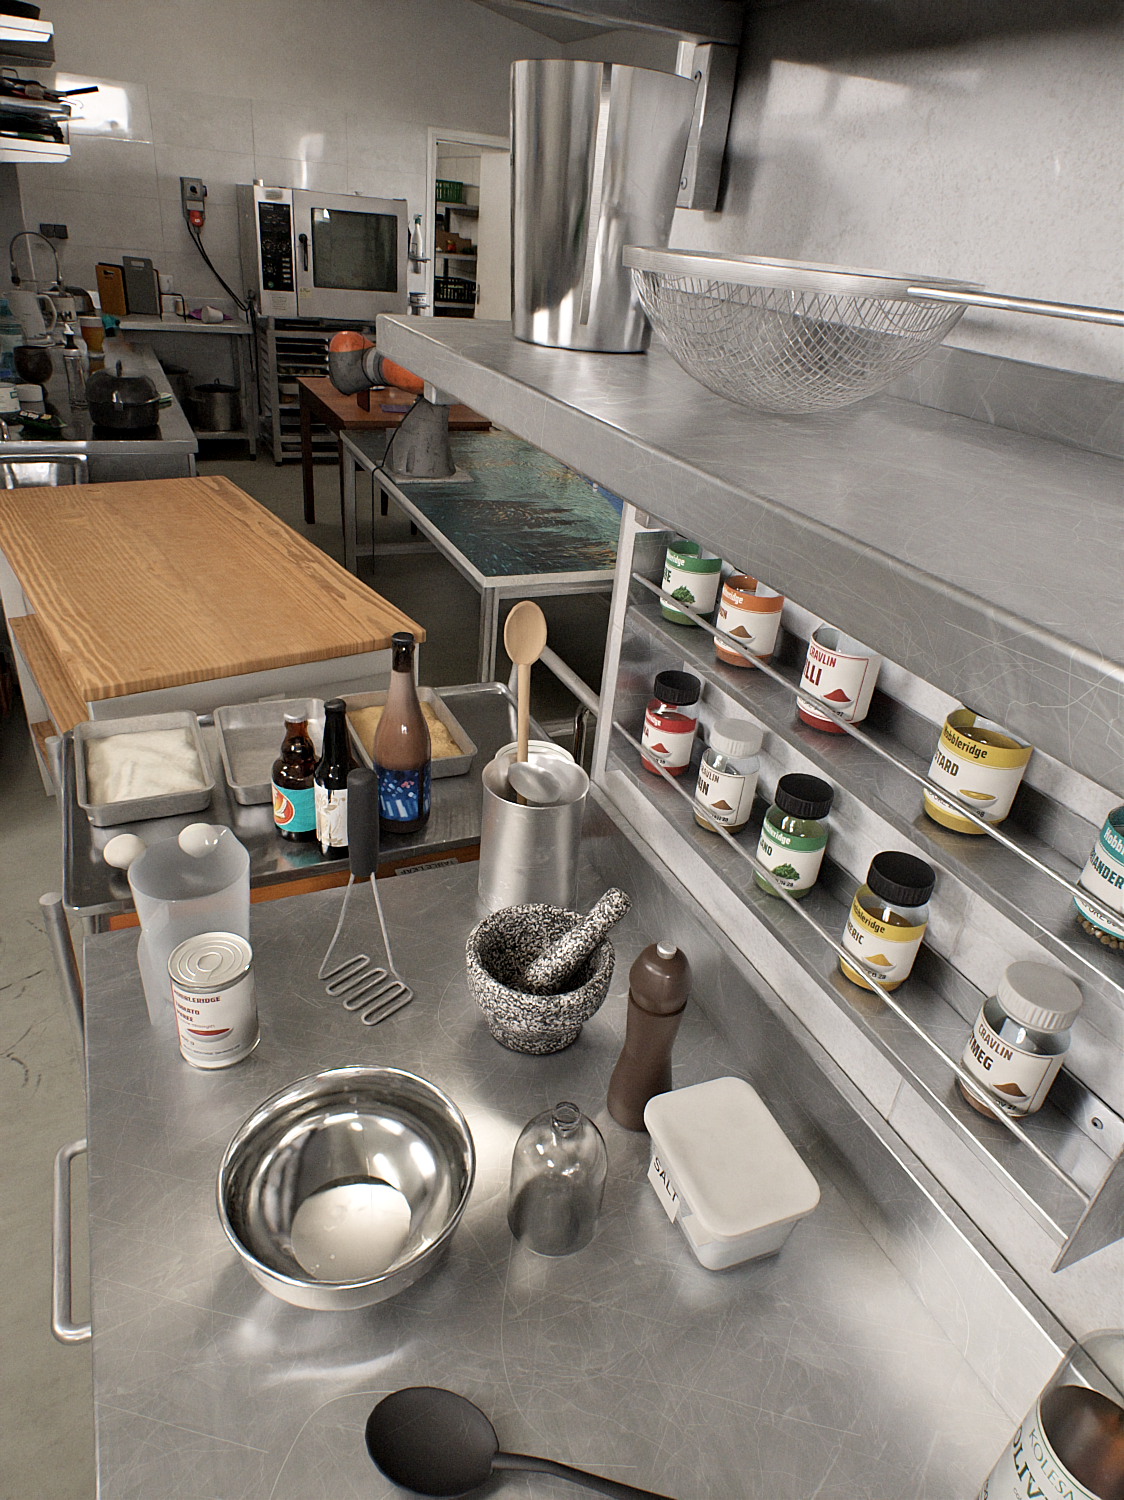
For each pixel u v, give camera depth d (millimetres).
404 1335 726
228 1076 922
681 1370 723
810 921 756
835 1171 871
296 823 1289
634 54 5733
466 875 1234
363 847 926
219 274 6317
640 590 957
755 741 866
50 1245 1641
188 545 2178
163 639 1725
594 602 4655
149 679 1593
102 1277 744
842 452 488
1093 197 554
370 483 6196
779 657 870
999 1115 603
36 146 4051
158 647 1694
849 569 347
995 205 613
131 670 1606
